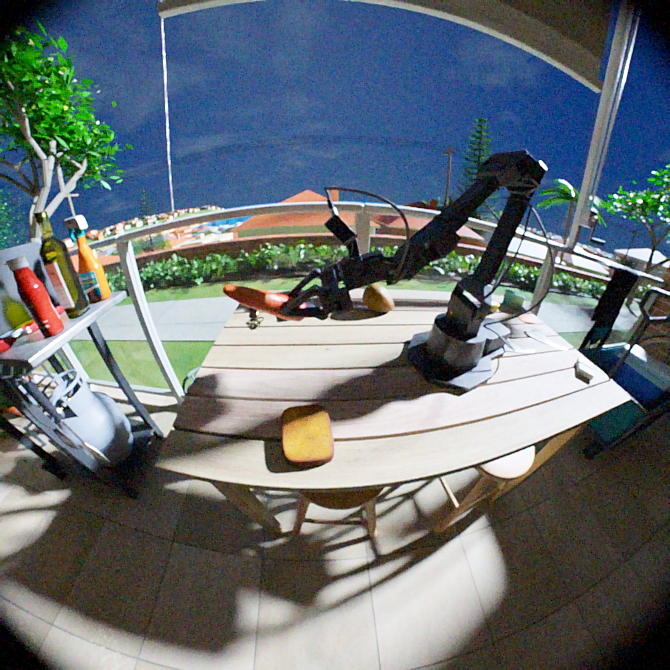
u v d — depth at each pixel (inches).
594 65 12.50
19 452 23.22
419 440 12.69
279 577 20.34
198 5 10.45
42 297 10.58
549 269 32.82
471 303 16.18
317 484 10.38
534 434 11.62
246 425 13.40
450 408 14.71
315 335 22.46
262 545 24.35
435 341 17.81
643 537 14.12
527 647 9.67
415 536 25.83
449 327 17.52
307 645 12.98
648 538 13.66
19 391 11.47
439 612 15.45
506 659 9.33
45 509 17.59
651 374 24.81
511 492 29.07
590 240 25.80
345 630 14.61
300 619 15.61
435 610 15.76
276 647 12.49
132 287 30.30
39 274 13.93
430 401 15.41
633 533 15.27
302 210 27.33
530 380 16.37
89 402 23.38
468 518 26.91
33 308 10.10
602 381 14.90
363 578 20.68
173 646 10.39
